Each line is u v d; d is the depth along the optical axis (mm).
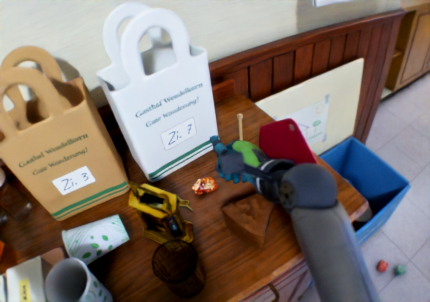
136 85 431
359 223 1218
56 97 381
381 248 1246
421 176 1497
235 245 466
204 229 496
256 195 453
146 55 522
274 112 928
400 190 1105
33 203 593
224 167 303
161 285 431
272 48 763
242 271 431
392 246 1238
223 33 699
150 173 565
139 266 459
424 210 1333
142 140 502
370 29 966
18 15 425
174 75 462
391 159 1635
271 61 823
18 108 456
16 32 444
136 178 606
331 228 272
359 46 999
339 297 245
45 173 457
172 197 425
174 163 589
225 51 740
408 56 1725
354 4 856
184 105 514
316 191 290
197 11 624
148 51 519
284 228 475
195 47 498
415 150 1652
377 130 1838
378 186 1237
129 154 665
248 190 544
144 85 440
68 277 381
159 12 377
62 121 412
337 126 1178
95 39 547
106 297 391
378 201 1275
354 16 897
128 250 484
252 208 438
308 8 776
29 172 438
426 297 1010
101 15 520
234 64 737
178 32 416
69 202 527
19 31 446
